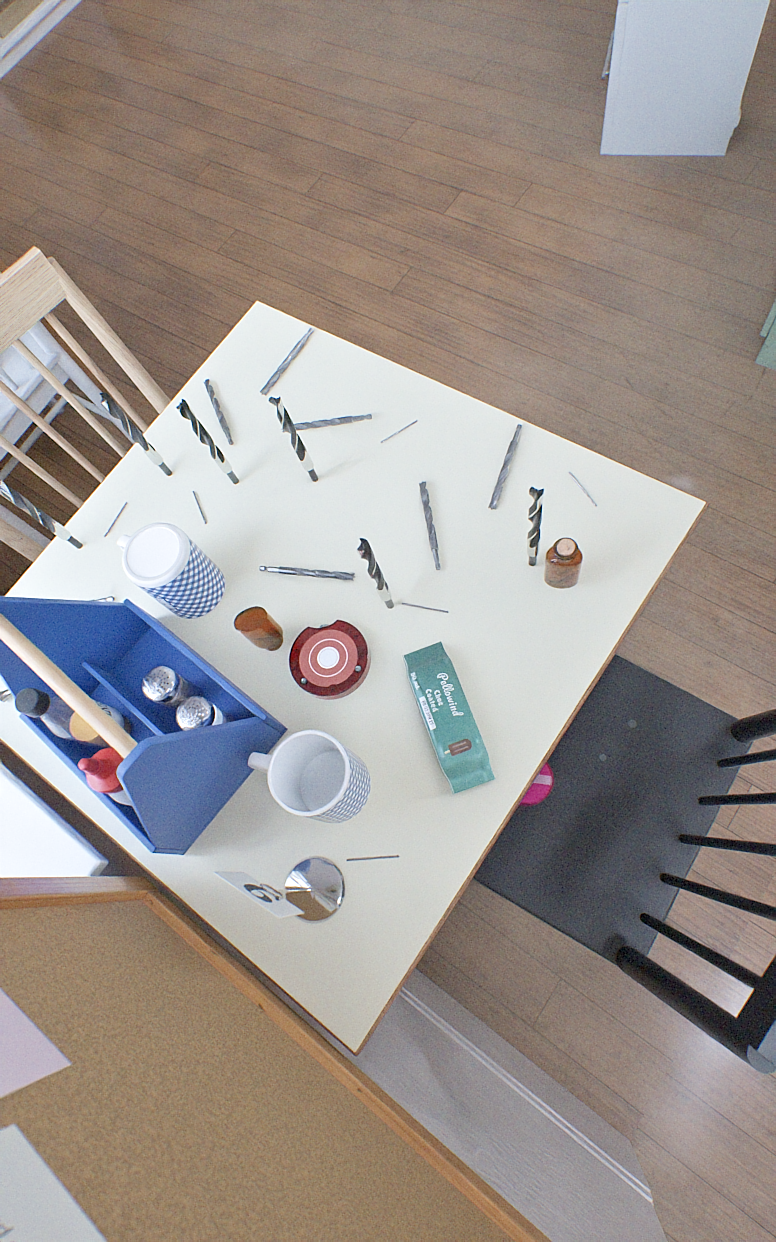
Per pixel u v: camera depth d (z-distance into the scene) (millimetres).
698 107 1861
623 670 1066
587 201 1994
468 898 1416
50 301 1059
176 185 2345
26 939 553
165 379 2053
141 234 2292
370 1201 528
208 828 802
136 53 2652
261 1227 426
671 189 1953
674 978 752
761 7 1627
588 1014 1309
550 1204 772
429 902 732
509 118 2167
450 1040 1110
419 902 734
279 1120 550
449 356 1894
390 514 901
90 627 809
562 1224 744
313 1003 719
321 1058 695
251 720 743
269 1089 583
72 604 765
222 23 2618
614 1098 1257
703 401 1707
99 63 2674
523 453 897
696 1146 1212
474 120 2192
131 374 1219
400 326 1961
